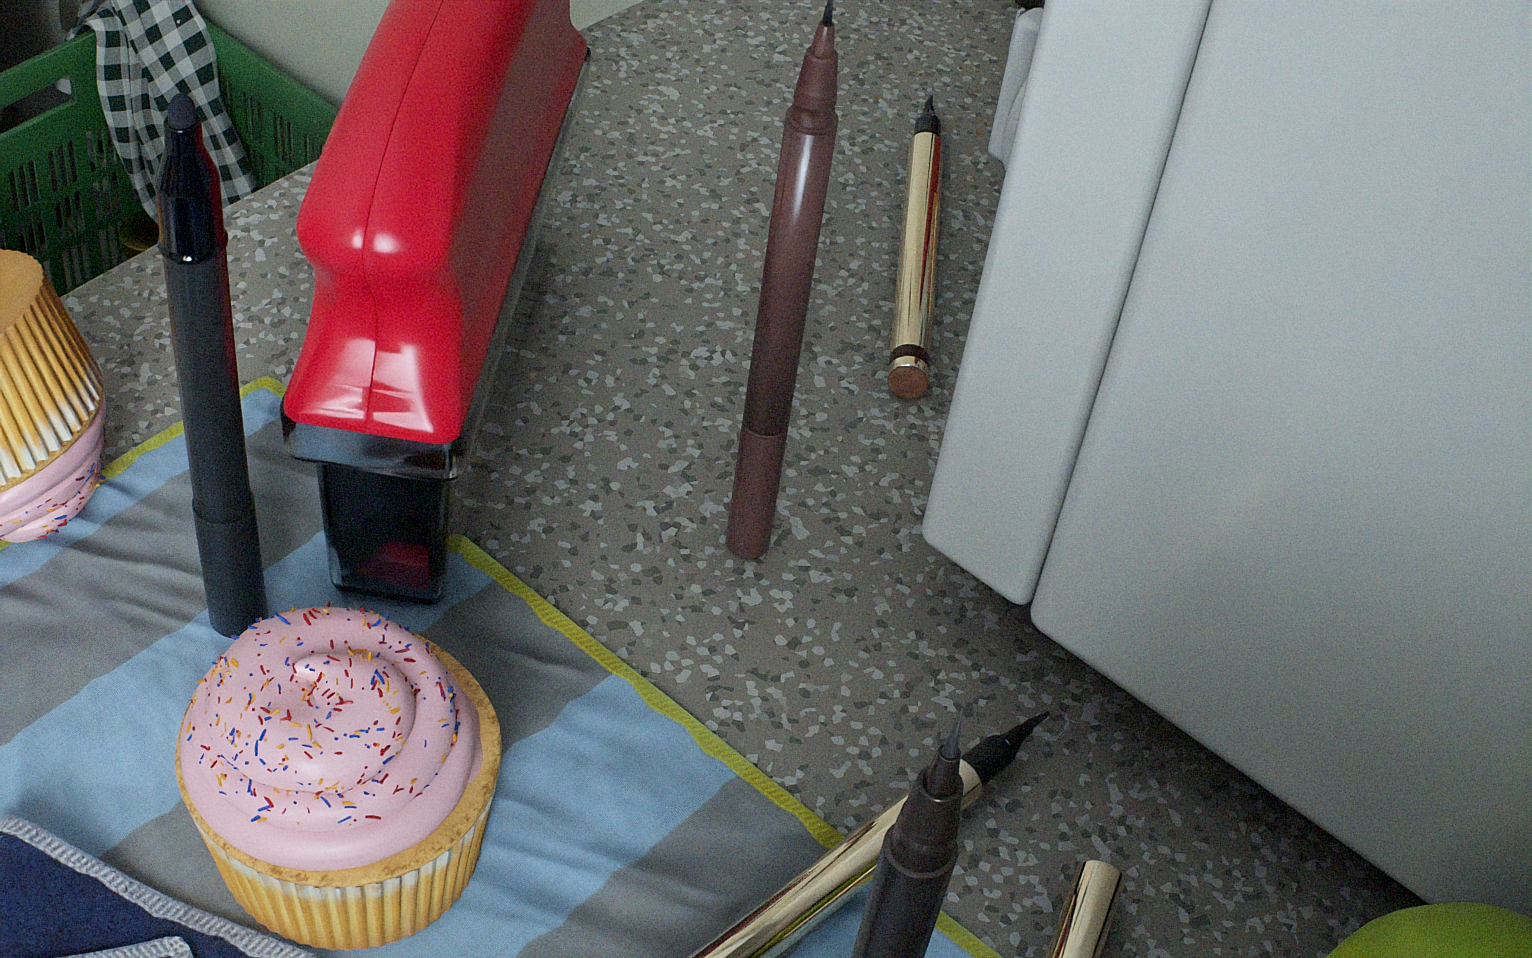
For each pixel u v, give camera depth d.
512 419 0.468
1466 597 0.336
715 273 0.515
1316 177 0.314
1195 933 0.388
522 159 0.415
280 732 0.327
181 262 0.333
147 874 0.365
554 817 0.388
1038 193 0.359
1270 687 0.381
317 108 1.557
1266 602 0.370
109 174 1.709
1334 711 0.372
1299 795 0.391
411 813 0.337
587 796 0.393
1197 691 0.396
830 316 0.508
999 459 0.403
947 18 0.621
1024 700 0.426
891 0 0.625
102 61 1.588
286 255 0.501
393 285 0.349
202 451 0.368
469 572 0.431
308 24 1.579
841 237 0.532
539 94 0.426
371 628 0.351
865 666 0.427
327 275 0.351
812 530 0.454
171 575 0.419
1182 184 0.334
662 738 0.405
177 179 0.322
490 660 0.414
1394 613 0.349
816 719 0.416
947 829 0.233
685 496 0.457
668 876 0.382
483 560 0.434
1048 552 0.409
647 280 0.510
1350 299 0.322
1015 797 0.407
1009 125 0.405
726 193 0.540
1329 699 0.371
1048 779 0.411
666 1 0.608
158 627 0.408
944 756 0.226
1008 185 0.363
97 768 0.380
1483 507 0.323
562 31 0.446
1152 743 0.422
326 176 0.344
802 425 0.478
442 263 0.348
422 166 0.345
